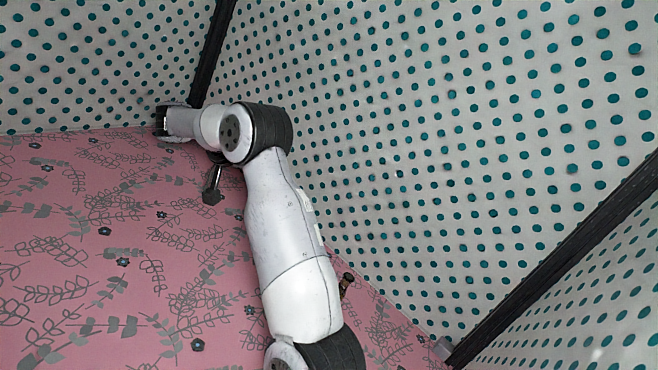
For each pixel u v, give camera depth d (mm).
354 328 671
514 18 565
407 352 681
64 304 481
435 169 672
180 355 494
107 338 470
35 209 576
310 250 324
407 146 693
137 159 786
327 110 771
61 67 675
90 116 779
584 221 556
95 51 704
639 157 515
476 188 640
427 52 643
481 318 676
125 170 741
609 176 537
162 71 846
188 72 905
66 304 482
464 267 676
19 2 571
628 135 517
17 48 606
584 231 541
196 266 626
